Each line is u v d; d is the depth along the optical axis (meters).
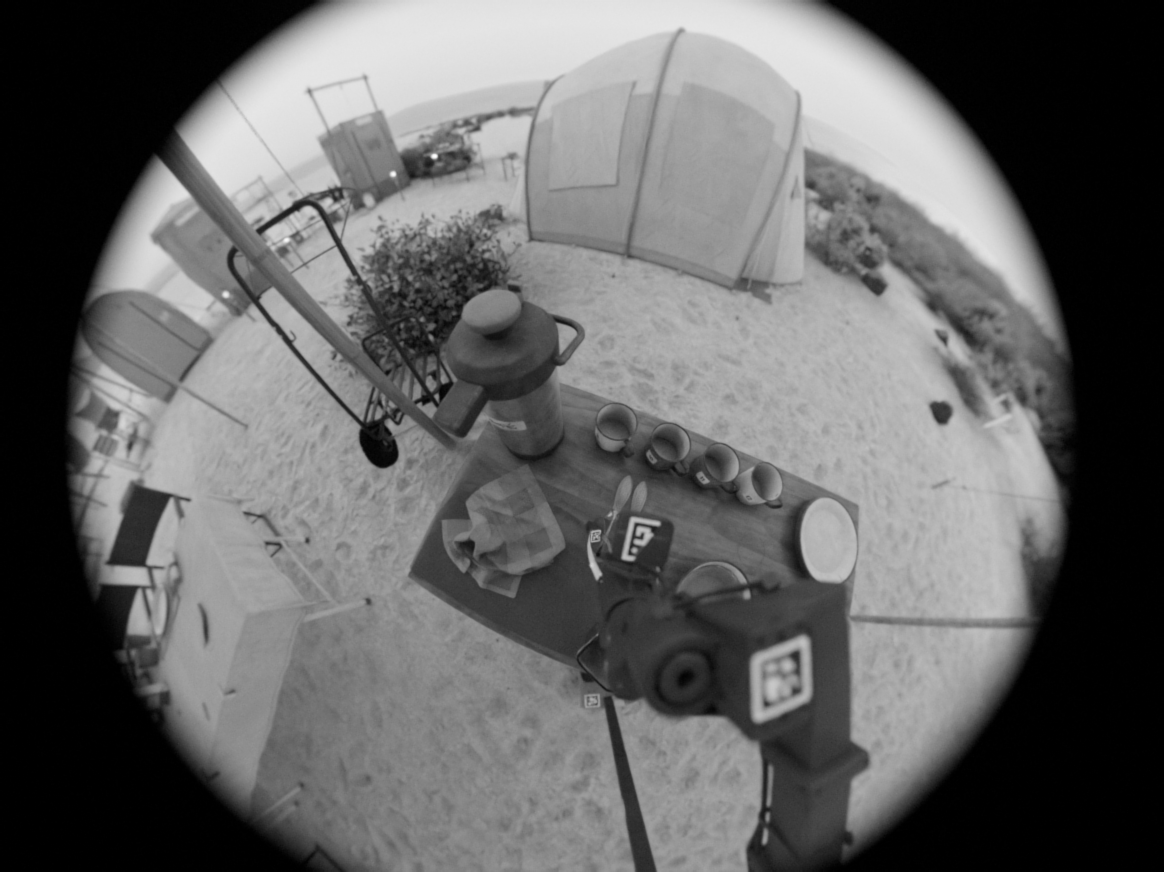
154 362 1.402
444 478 1.290
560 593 0.457
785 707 0.057
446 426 0.274
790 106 0.742
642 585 0.200
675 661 0.086
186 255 1.254
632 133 1.211
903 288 2.658
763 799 0.058
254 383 1.700
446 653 0.932
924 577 0.869
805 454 1.303
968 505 1.005
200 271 1.545
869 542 1.040
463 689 0.861
